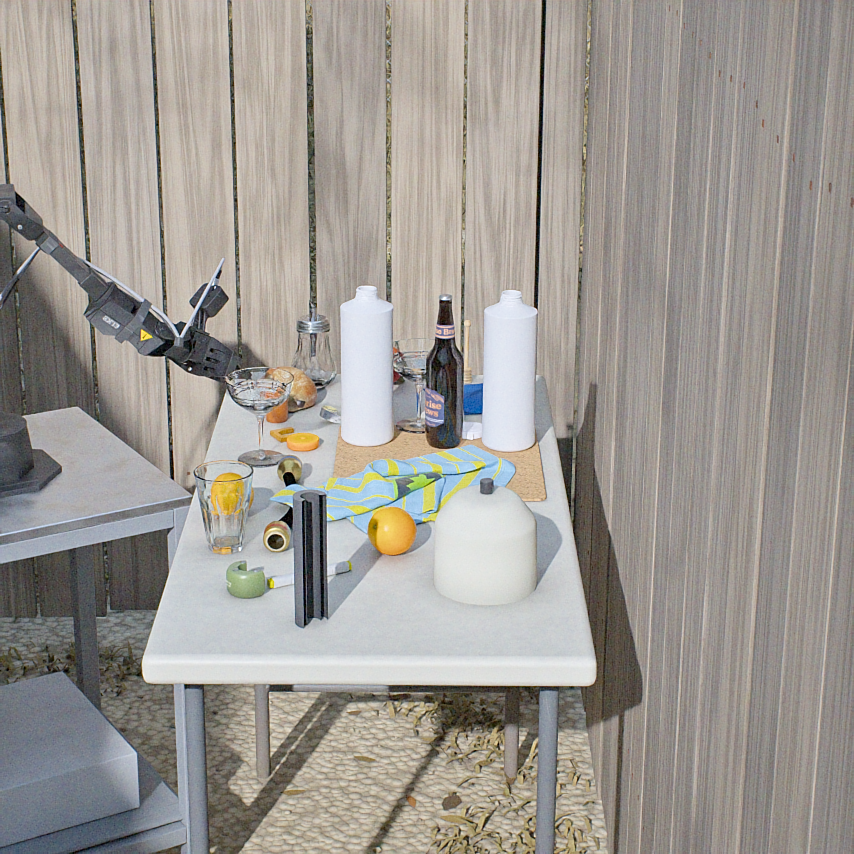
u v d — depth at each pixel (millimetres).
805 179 1553
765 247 1723
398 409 3154
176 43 3616
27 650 3963
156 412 3868
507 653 2317
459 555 2435
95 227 3739
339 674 2310
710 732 2071
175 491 2907
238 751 3574
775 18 1684
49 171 3703
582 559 3730
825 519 1471
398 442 2993
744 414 1831
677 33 2346
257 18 3603
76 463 3016
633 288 2834
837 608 1420
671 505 2381
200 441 3888
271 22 3605
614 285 3107
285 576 2495
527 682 2314
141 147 3685
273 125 3671
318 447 2983
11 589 4004
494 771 3510
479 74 3638
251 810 3379
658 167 2533
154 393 3854
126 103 3656
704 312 2115
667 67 2441
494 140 3680
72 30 3612
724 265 1976
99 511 2830
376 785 3461
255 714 3451
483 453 2942
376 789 3448
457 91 3648
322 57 3626
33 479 2926
